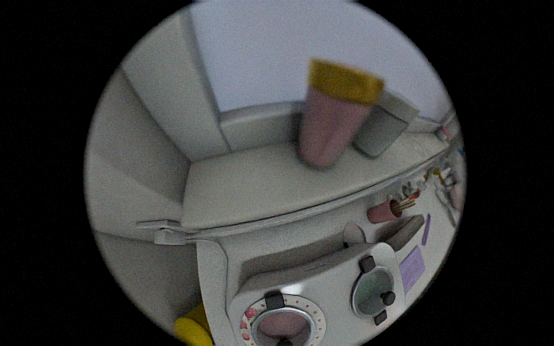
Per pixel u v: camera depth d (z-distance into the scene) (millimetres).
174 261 580
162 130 73
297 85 95
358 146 116
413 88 91
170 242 127
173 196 80
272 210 86
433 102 108
